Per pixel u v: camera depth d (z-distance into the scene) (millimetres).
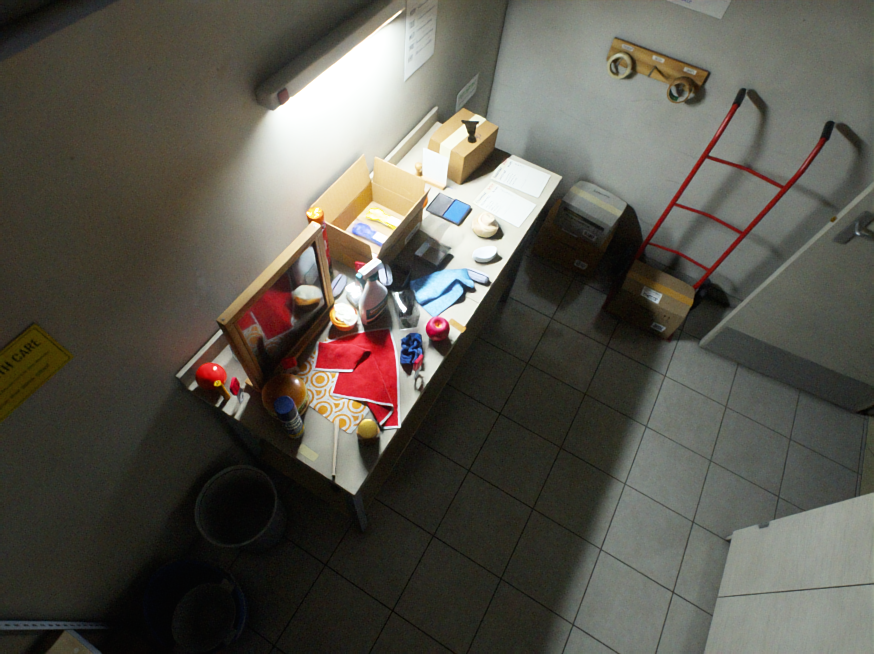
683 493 2350
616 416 2524
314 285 1526
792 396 2653
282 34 1185
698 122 2272
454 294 1715
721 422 2550
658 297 2638
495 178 2037
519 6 2298
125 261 1096
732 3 1896
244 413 1468
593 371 2645
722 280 2830
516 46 2443
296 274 1397
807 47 1878
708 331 2827
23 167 823
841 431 2570
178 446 1641
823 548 1637
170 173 1090
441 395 2515
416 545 2154
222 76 1089
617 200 2709
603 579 2138
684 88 2180
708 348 2738
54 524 1297
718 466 2429
